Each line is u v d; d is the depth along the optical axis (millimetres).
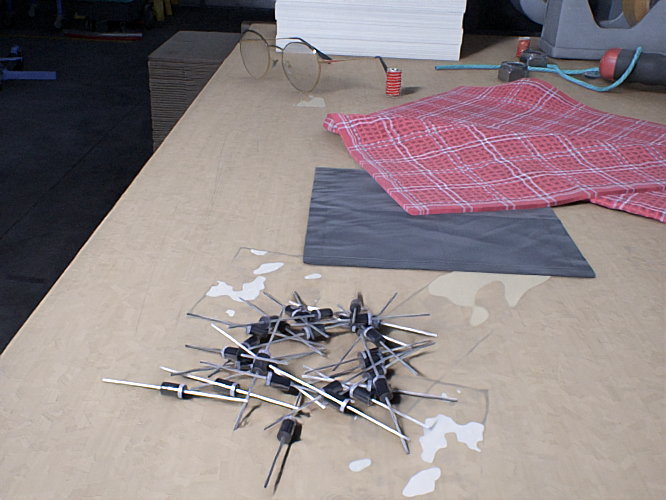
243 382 302
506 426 284
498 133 577
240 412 280
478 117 679
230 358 302
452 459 266
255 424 279
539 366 322
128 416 280
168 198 478
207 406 287
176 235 427
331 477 255
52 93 4235
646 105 765
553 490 254
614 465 267
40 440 266
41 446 263
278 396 295
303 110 688
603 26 1021
